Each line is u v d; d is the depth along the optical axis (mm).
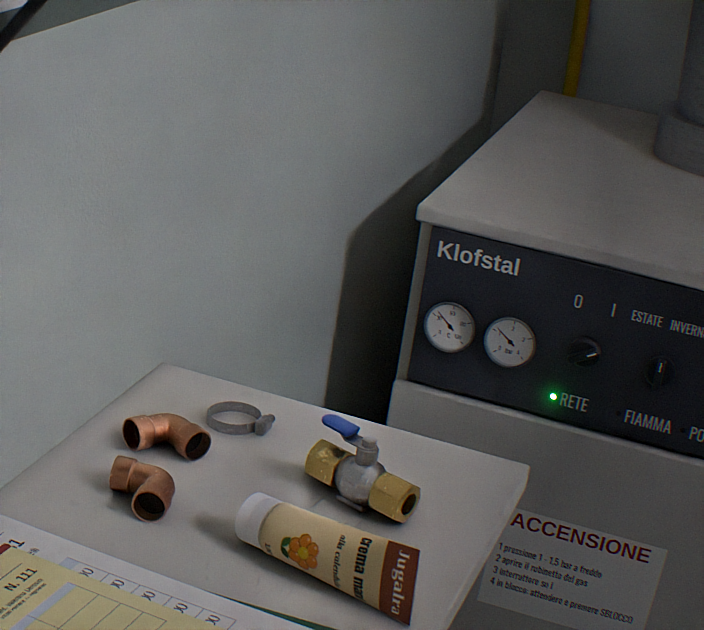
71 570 933
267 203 1403
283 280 1500
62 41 975
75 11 981
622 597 1558
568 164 1756
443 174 2038
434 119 1921
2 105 926
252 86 1299
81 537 989
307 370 1653
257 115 1326
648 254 1469
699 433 1473
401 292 1970
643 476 1512
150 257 1185
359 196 1679
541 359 1545
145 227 1163
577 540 1570
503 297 1549
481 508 1050
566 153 1801
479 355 1580
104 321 1135
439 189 1624
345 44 1509
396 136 1767
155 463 1092
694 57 1760
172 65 1138
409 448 1134
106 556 954
